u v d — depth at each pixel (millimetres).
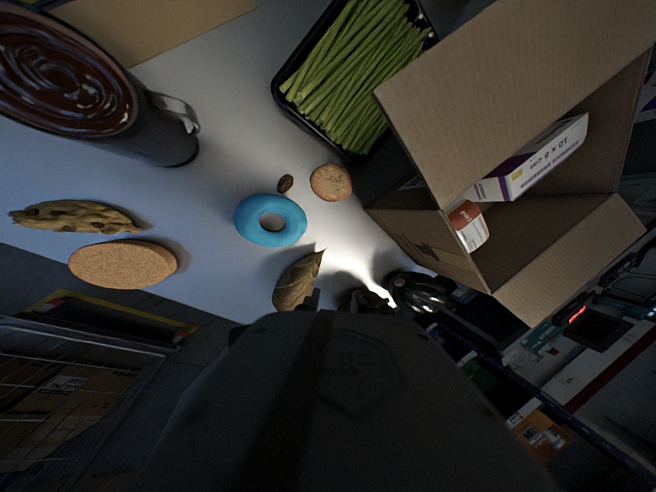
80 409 688
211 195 207
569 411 964
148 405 1247
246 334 74
